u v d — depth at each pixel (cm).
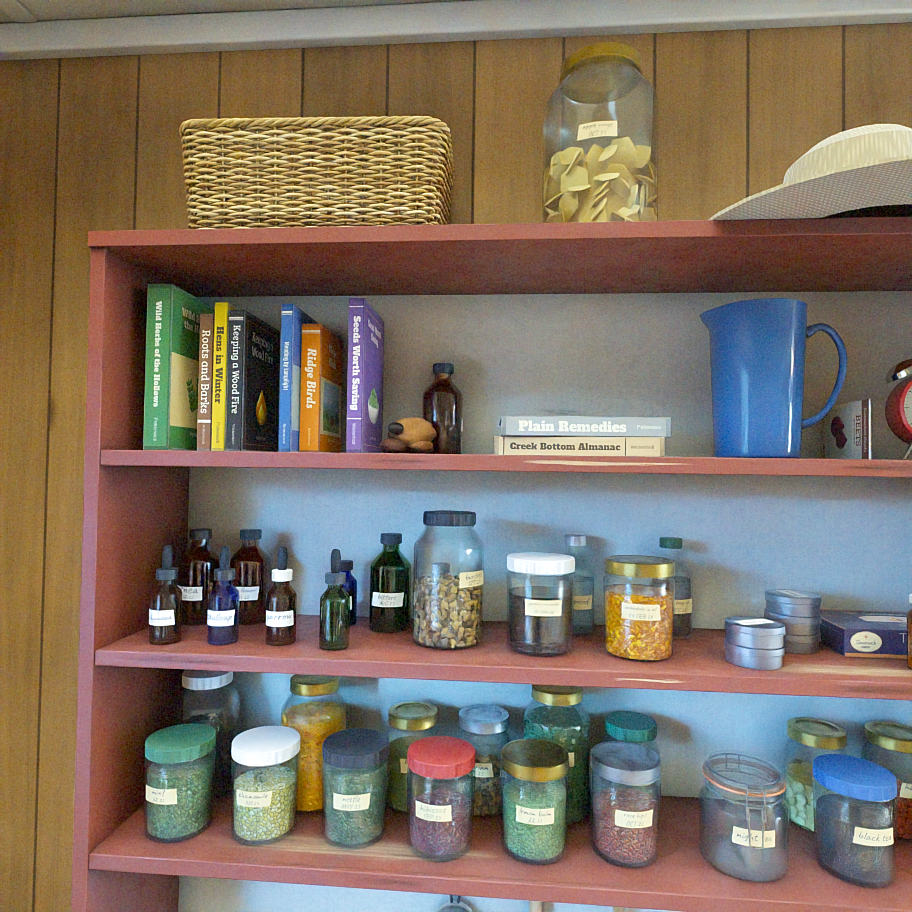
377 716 98.3
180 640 83.7
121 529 84.1
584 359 97.1
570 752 86.5
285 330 84.2
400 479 98.9
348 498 99.6
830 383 93.9
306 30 100.6
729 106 97.1
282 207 81.1
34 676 104.1
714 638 88.8
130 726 86.7
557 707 94.3
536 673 74.3
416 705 94.7
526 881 74.2
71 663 103.6
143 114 105.1
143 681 89.7
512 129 99.8
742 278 88.6
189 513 101.7
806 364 94.3
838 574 93.1
